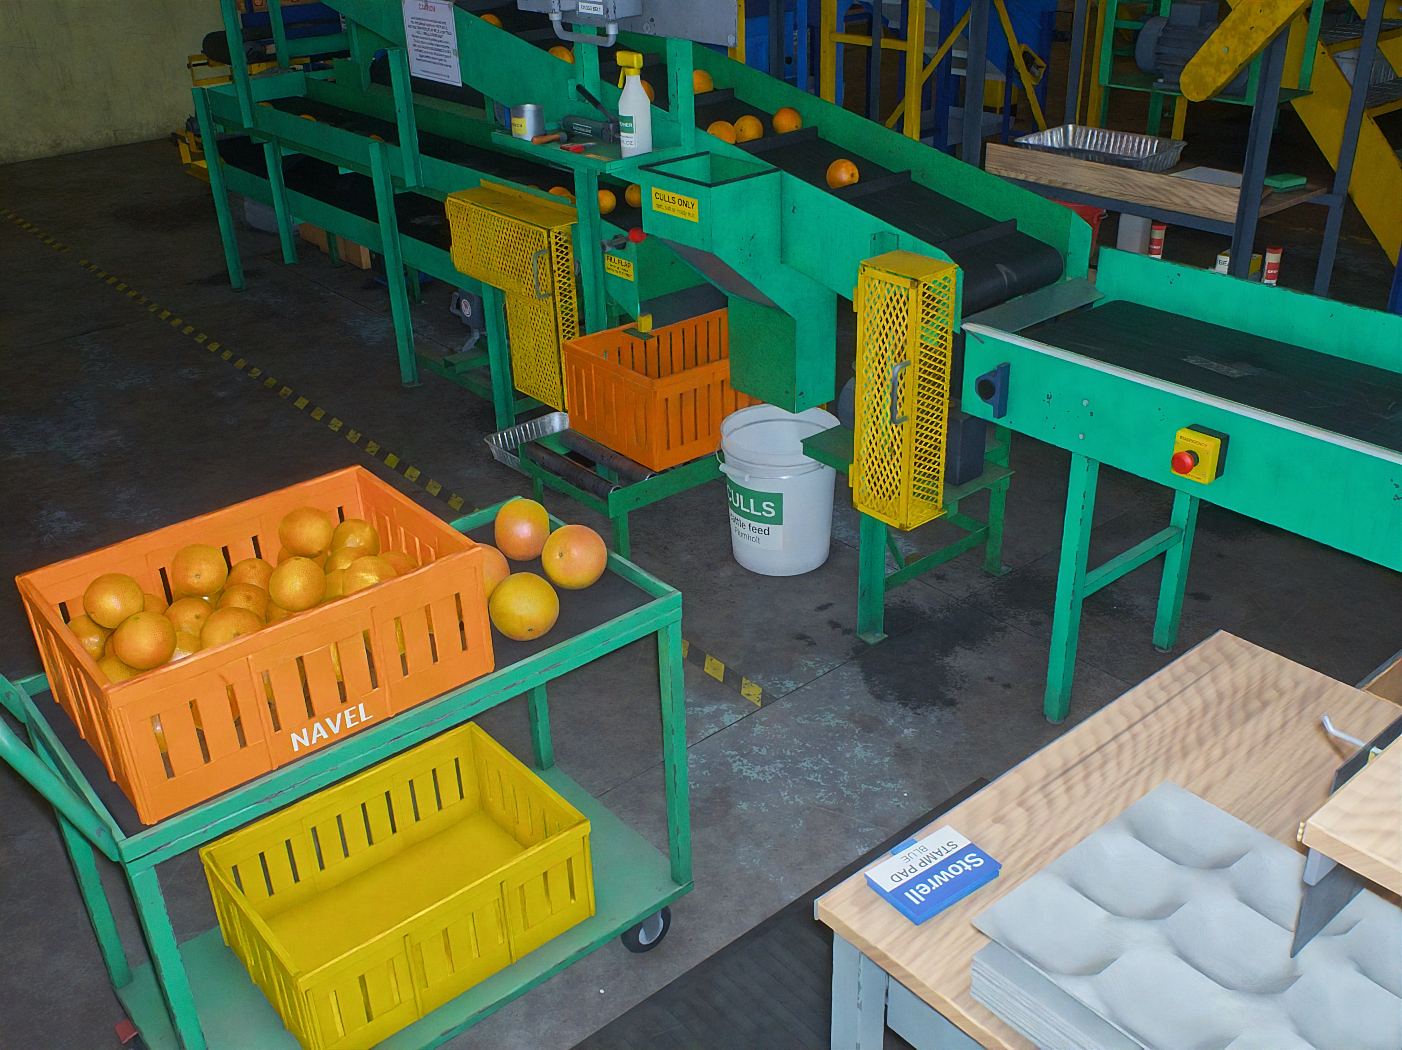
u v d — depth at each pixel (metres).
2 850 2.618
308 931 2.185
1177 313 2.806
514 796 2.311
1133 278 2.861
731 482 3.408
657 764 2.794
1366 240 5.900
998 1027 1.104
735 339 3.324
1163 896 1.117
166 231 6.656
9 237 6.647
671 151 3.074
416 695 1.802
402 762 2.273
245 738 1.653
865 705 2.954
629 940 2.284
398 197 4.994
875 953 1.192
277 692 1.658
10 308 5.641
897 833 2.581
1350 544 2.202
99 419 4.538
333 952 2.142
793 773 2.753
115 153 8.326
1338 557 3.462
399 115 4.129
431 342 5.110
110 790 1.665
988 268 2.814
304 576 1.759
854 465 2.880
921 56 4.763
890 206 3.044
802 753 2.810
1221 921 1.083
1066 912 1.098
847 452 3.143
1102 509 3.736
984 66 3.852
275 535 1.970
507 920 2.070
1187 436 2.310
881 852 2.530
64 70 8.186
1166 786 1.215
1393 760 0.836
